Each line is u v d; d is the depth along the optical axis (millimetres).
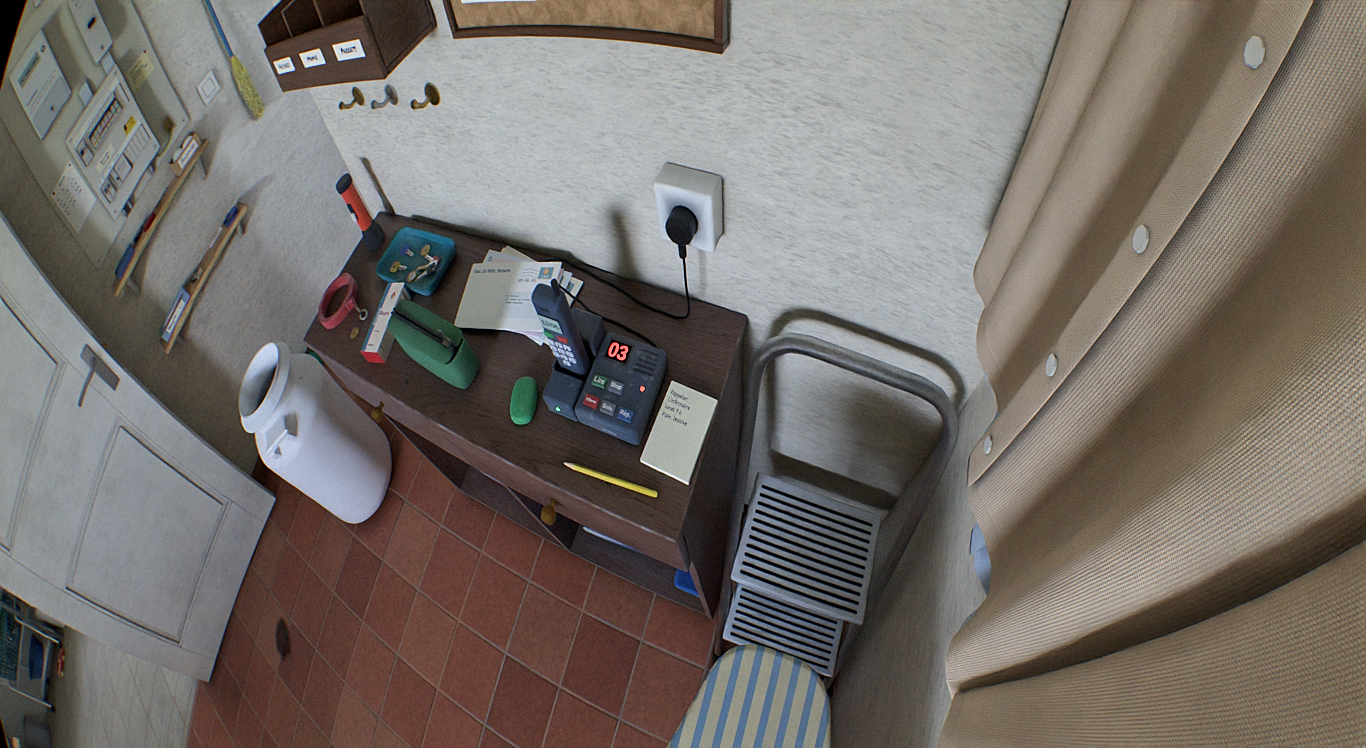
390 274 758
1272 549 85
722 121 507
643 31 426
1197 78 144
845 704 1052
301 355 1012
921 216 519
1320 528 67
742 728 465
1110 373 200
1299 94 73
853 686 1026
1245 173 105
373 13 356
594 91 514
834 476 1088
